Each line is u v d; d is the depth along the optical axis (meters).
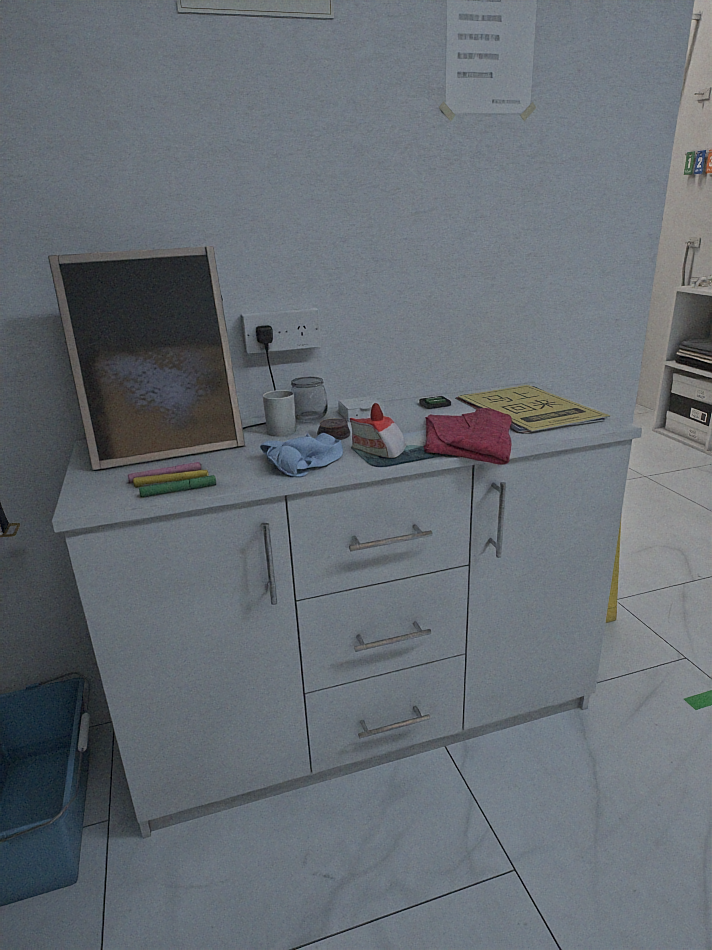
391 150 1.365
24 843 1.187
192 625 1.186
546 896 1.226
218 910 1.225
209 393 1.271
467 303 1.552
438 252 1.482
